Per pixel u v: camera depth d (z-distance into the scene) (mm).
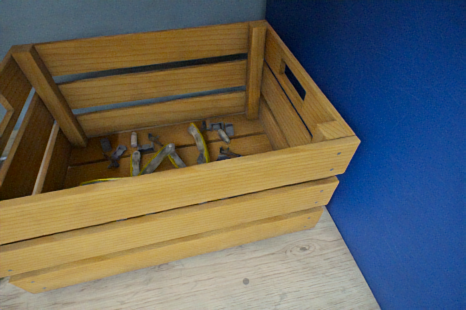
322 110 304
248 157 245
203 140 497
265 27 428
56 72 425
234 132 549
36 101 414
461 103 202
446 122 216
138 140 534
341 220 406
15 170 336
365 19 283
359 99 315
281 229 376
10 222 225
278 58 404
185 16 547
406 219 277
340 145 257
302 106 359
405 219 278
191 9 540
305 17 403
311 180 312
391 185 289
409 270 285
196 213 287
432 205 243
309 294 358
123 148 514
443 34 206
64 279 330
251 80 497
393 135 273
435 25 210
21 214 220
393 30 250
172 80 485
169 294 358
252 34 433
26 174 357
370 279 359
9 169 325
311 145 256
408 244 280
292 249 398
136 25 537
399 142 267
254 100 535
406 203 273
